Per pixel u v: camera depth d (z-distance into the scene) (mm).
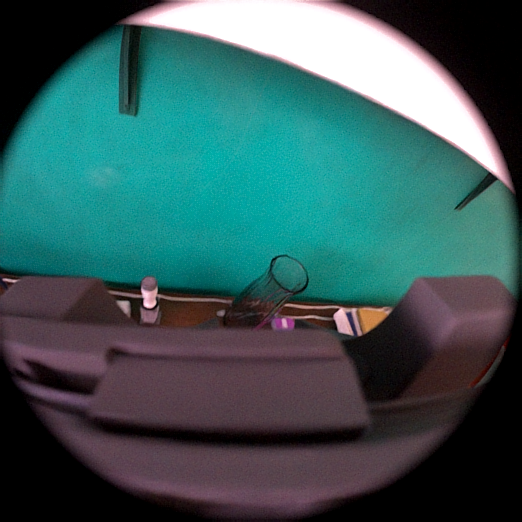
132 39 183
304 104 254
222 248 438
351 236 446
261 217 386
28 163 264
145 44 192
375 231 441
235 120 263
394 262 535
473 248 525
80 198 320
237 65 218
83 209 336
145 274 480
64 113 228
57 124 236
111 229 374
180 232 395
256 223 396
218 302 515
